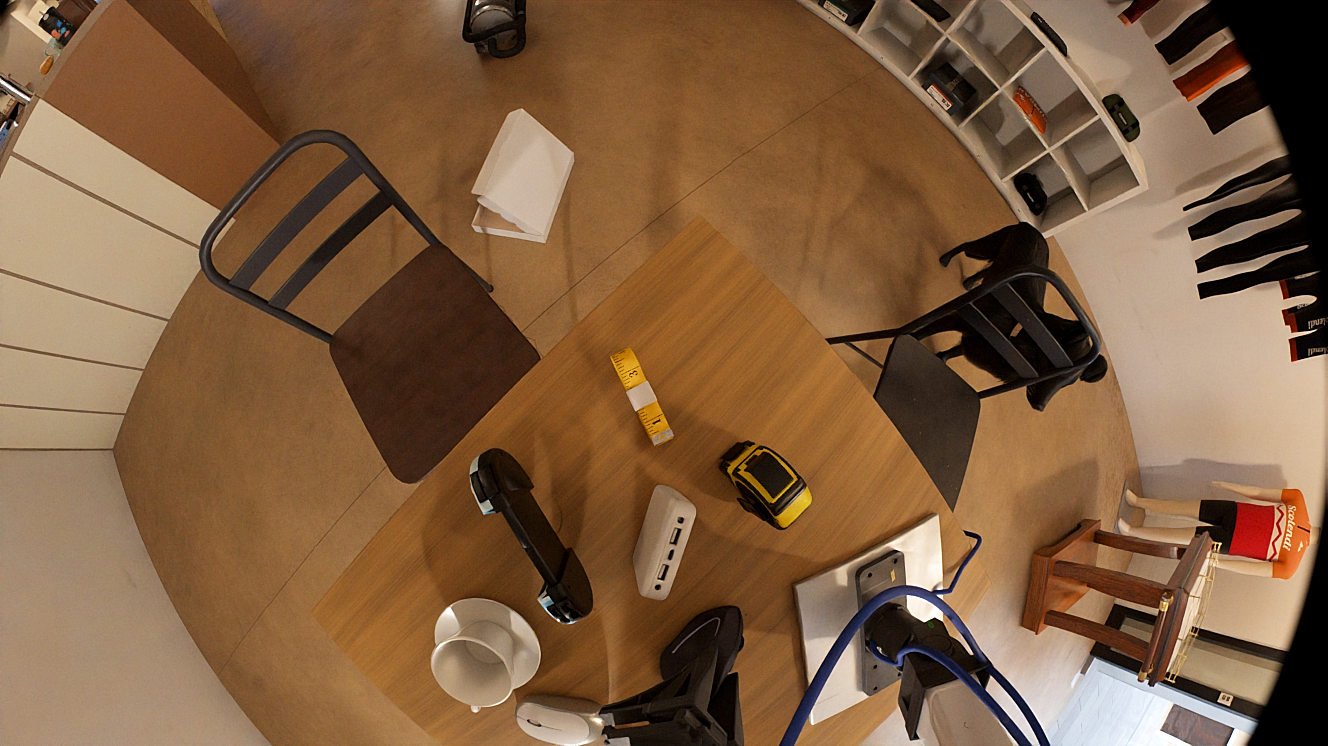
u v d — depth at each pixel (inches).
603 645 14.14
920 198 47.16
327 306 44.66
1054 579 37.41
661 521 11.27
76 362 26.38
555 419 14.81
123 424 42.57
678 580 14.38
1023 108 31.44
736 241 45.76
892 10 42.86
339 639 13.89
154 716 21.15
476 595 14.23
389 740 39.84
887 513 14.63
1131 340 38.02
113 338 33.21
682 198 46.13
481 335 26.58
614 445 14.76
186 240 38.71
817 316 45.17
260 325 44.40
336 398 43.75
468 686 12.06
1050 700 39.40
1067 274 47.41
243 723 36.81
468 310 26.71
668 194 46.15
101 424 36.86
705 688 9.83
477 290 26.82
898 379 26.70
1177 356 25.23
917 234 46.56
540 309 44.80
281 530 42.20
